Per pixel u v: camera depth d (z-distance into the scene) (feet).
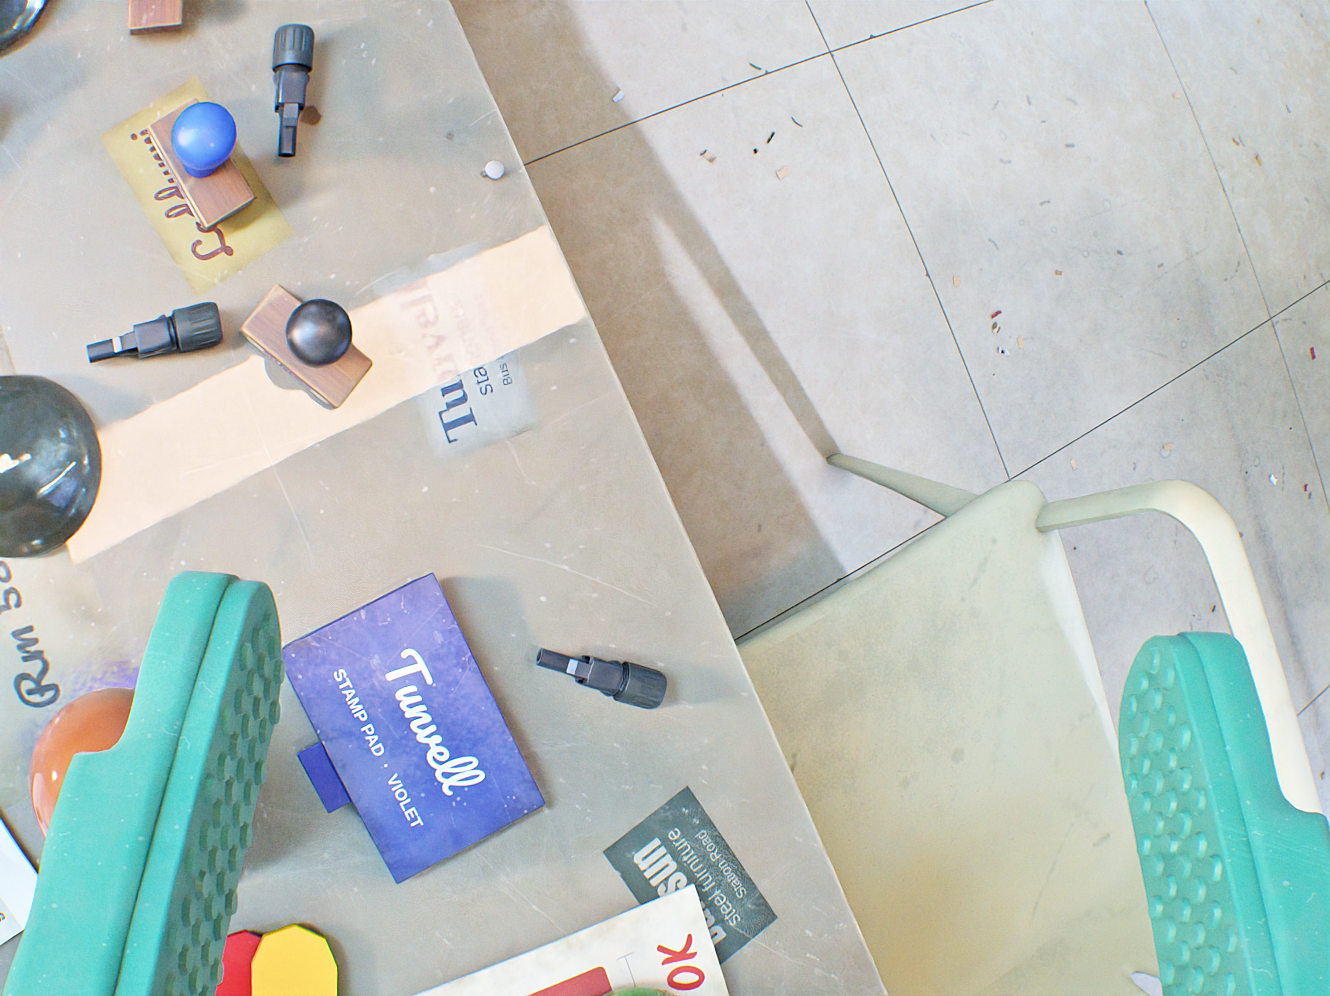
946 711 3.924
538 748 2.033
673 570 2.111
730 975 2.147
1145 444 5.966
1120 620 5.911
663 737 2.105
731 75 5.223
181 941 0.362
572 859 2.051
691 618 2.121
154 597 1.831
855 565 5.408
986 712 3.974
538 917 2.031
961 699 3.941
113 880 0.359
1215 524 3.463
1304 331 6.405
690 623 2.121
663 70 5.120
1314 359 6.432
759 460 5.257
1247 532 6.223
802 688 3.747
